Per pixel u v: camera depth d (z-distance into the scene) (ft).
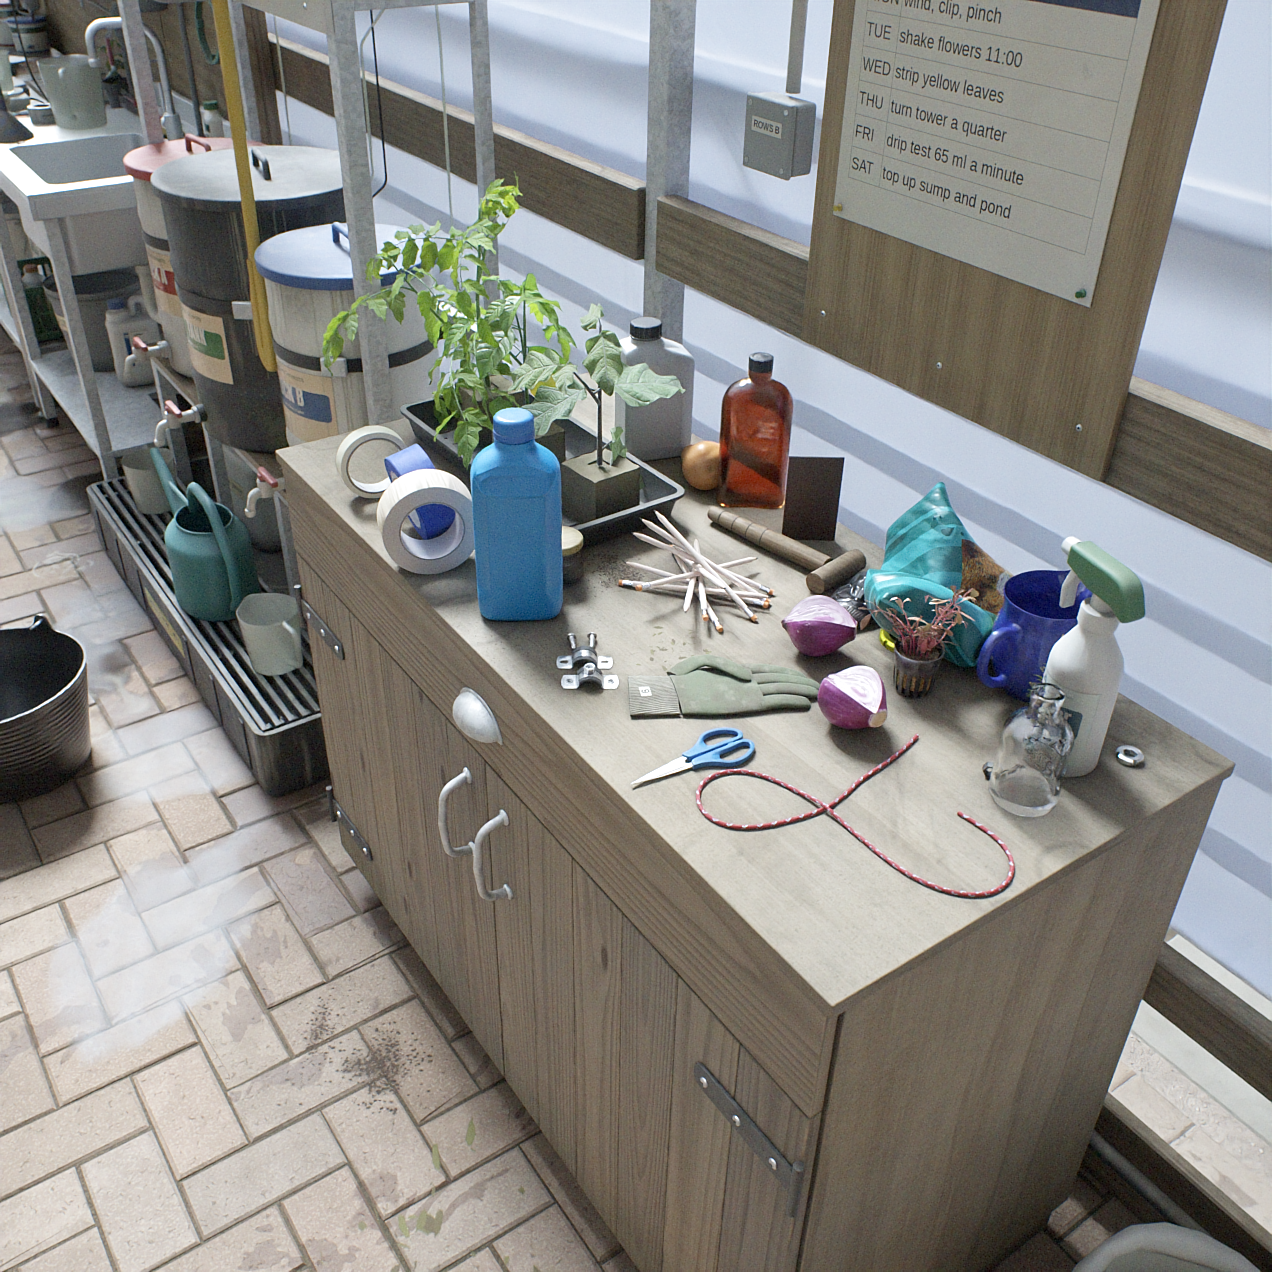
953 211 4.679
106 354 11.932
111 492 10.426
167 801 8.109
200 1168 5.988
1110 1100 5.800
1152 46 3.853
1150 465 4.370
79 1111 6.227
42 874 7.552
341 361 7.215
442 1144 6.108
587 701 4.422
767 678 4.496
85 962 7.018
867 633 4.805
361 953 7.088
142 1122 6.184
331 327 5.571
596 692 4.467
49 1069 6.425
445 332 5.460
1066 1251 5.722
